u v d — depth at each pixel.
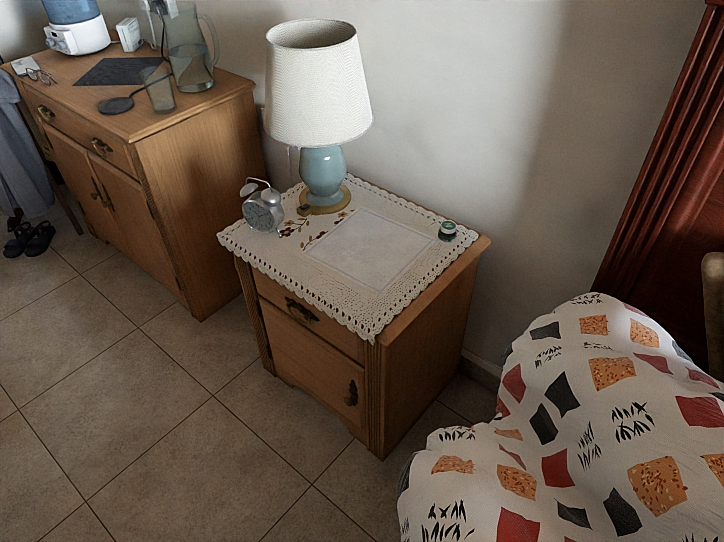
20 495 1.324
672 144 0.755
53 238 2.128
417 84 1.105
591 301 0.769
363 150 1.339
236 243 1.192
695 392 0.528
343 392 1.281
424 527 0.521
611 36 0.799
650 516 0.482
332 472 1.355
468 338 1.482
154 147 1.316
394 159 1.280
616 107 0.854
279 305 1.248
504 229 1.167
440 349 1.318
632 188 0.912
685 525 0.444
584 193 0.982
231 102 1.443
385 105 1.201
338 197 1.267
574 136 0.932
